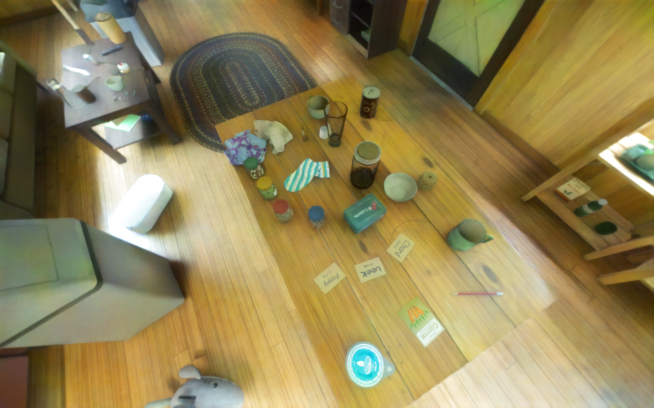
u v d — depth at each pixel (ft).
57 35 9.344
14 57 6.806
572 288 4.703
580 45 4.477
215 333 4.513
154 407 3.699
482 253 2.618
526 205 5.535
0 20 9.582
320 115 3.462
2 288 2.392
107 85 5.372
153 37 7.978
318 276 2.547
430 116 6.882
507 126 6.299
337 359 2.212
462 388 4.039
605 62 4.293
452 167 6.068
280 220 2.860
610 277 4.542
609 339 4.303
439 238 2.707
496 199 5.625
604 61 4.298
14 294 2.414
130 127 6.315
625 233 4.769
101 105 5.364
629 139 4.175
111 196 5.944
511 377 4.095
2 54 6.485
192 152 6.510
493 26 5.641
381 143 3.352
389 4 6.961
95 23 6.938
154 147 6.629
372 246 2.686
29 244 2.773
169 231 5.477
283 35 8.935
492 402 3.952
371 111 3.439
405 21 7.722
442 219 2.811
